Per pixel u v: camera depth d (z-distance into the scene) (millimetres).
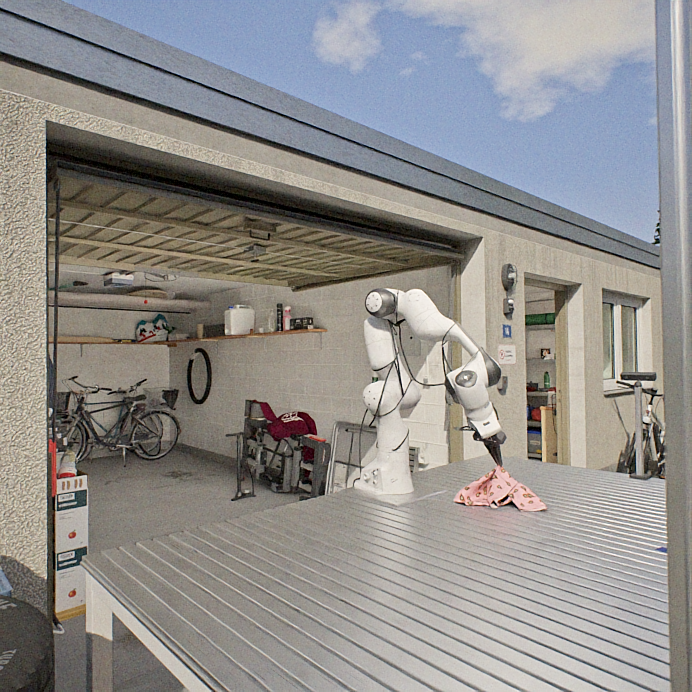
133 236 3212
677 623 323
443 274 4112
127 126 1985
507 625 905
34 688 764
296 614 953
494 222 3729
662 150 330
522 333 3965
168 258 3968
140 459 7184
